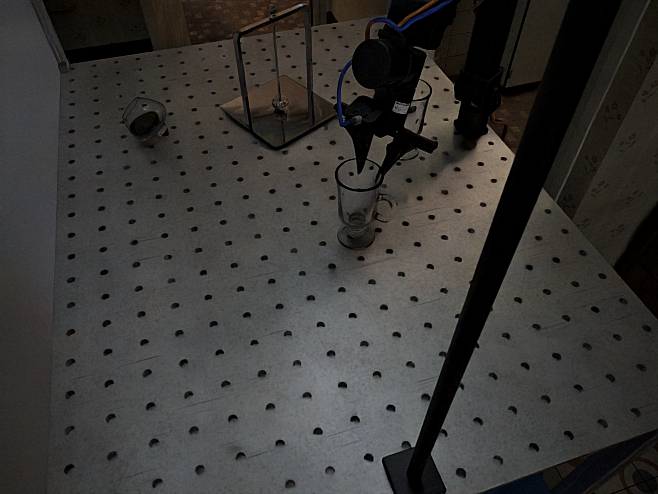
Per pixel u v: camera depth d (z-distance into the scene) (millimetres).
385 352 754
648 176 1269
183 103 1165
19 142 839
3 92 823
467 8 2366
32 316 718
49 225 885
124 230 913
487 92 976
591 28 199
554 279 839
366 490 631
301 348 758
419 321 788
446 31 2420
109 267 859
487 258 311
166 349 758
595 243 1438
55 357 751
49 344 755
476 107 1010
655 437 791
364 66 686
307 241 894
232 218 931
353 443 668
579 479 1021
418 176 1003
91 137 1085
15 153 808
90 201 961
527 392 713
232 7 3123
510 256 305
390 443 668
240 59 976
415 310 801
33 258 774
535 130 239
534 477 1141
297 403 704
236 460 655
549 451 661
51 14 2410
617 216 1366
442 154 1046
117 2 2457
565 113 228
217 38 2880
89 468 650
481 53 933
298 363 753
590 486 976
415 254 874
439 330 778
